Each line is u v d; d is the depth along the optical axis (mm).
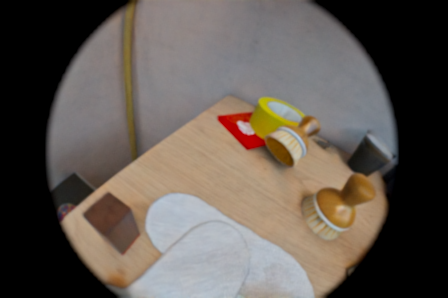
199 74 456
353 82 311
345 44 277
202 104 509
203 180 201
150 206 155
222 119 319
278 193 220
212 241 144
